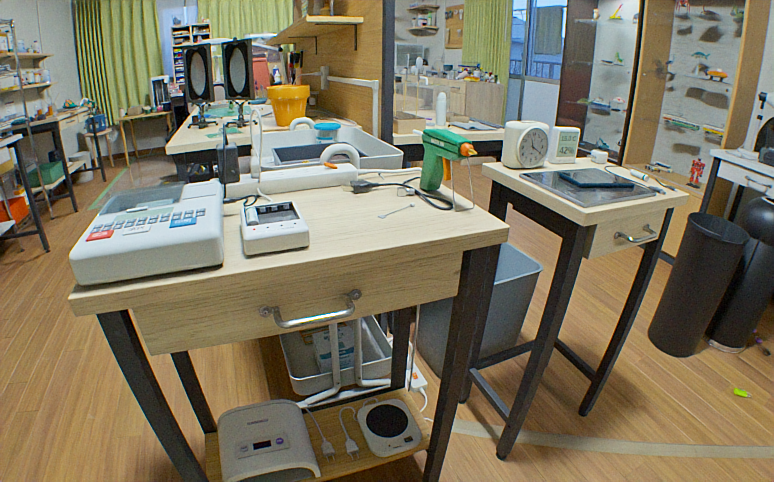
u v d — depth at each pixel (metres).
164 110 3.517
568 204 0.579
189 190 0.478
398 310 0.817
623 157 1.994
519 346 1.077
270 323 0.444
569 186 0.636
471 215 0.525
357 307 0.480
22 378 1.012
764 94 1.174
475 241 0.482
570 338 1.317
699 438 0.837
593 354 1.228
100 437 0.874
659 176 1.792
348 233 0.470
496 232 0.489
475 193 2.780
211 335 0.422
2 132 1.991
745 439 0.789
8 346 1.141
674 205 0.652
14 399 0.924
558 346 1.078
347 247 0.436
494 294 1.047
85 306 0.335
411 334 1.371
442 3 4.032
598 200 0.574
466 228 0.486
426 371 1.200
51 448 0.802
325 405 0.890
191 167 3.140
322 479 0.695
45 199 2.263
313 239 0.454
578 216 0.561
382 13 0.895
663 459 0.804
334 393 0.979
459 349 0.597
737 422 0.851
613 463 0.827
